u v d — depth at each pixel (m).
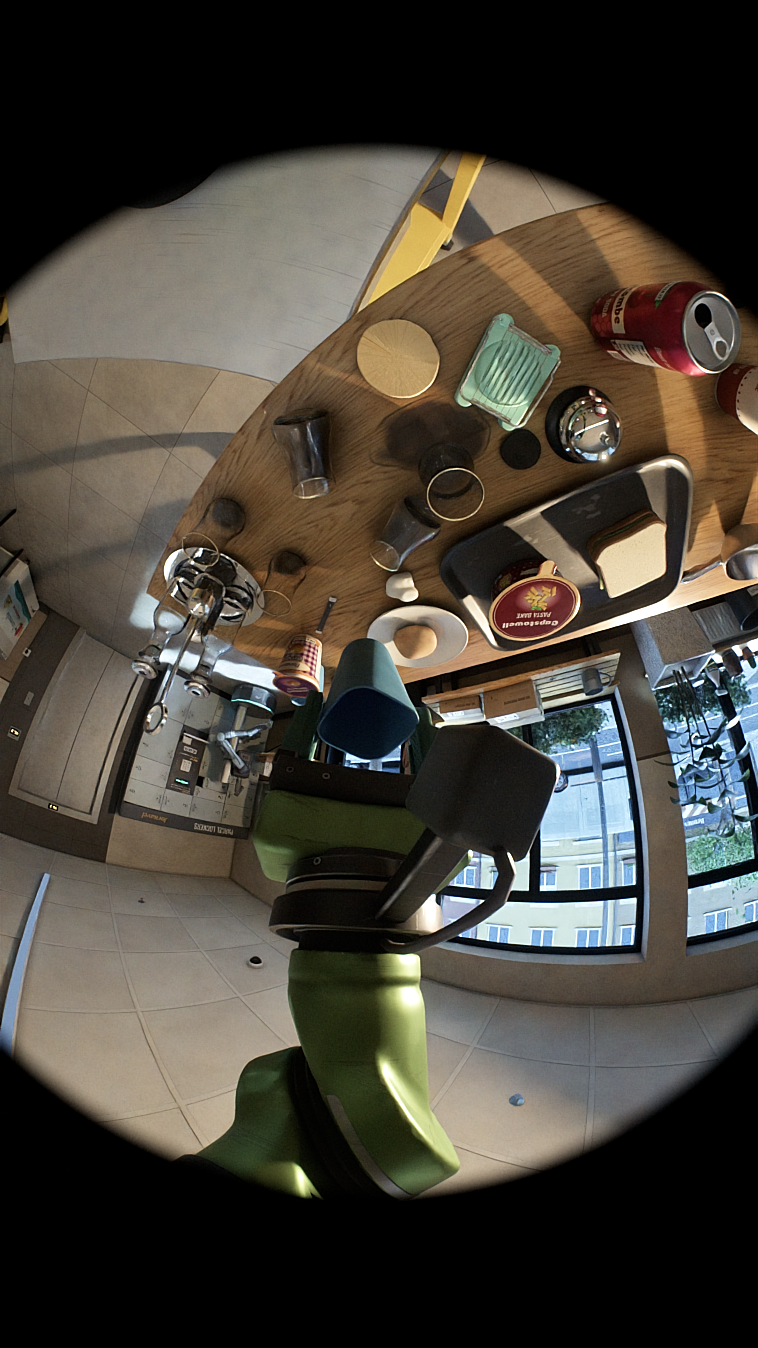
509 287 0.076
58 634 2.022
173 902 1.739
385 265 0.242
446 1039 0.634
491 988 0.992
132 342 0.120
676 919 0.590
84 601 1.859
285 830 0.094
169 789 2.486
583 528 0.266
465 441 0.215
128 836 2.195
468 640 0.515
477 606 0.425
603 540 0.253
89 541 1.266
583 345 0.099
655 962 0.526
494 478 0.246
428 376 0.157
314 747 0.183
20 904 0.552
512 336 0.109
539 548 0.310
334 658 0.622
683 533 0.201
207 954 1.153
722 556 0.185
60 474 0.789
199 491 0.277
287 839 0.091
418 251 0.206
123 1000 0.453
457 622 0.448
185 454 0.900
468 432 0.206
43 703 1.773
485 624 0.452
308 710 0.180
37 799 1.470
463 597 0.396
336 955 0.058
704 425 0.096
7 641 1.360
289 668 0.496
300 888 0.079
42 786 1.613
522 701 1.557
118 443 0.763
